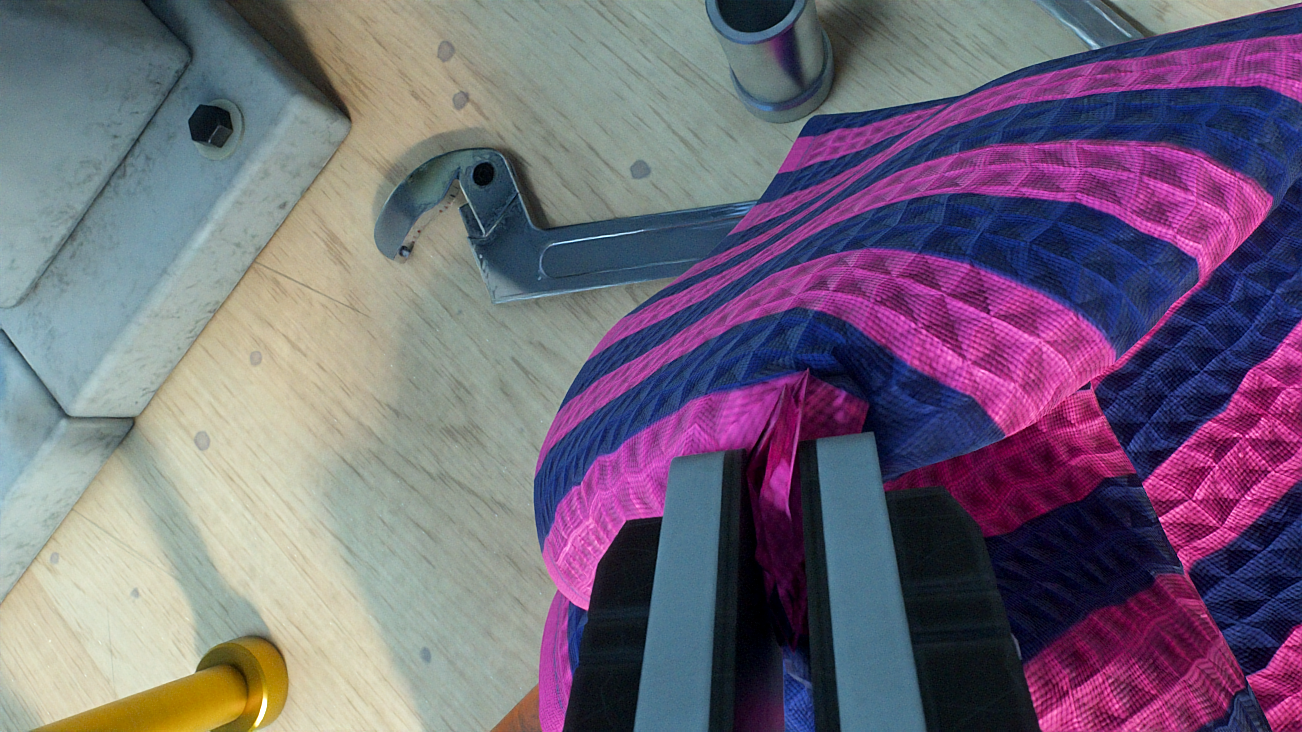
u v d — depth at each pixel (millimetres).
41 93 256
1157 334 134
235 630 301
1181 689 94
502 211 274
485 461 276
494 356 279
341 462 293
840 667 52
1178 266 92
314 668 290
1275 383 128
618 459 101
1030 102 122
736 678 55
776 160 255
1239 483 128
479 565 274
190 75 289
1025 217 94
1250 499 127
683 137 264
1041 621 92
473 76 289
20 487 300
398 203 286
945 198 102
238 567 303
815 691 51
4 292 293
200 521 310
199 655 305
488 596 272
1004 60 237
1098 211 94
